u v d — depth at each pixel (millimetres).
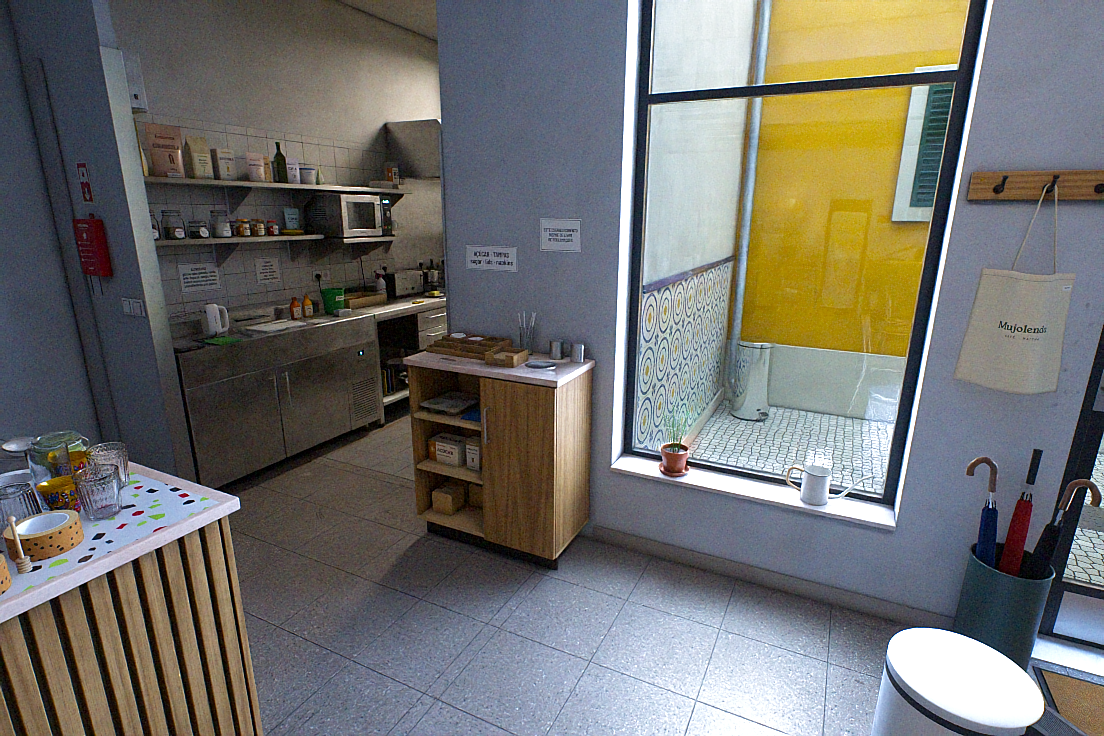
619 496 2865
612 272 2603
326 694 2017
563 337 2792
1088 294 1890
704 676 2112
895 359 4560
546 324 2817
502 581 2642
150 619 1226
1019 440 2071
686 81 3038
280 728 1883
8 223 2854
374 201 4412
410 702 1988
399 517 3184
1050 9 1770
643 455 2942
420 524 3115
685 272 3470
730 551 2671
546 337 2834
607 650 2232
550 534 2603
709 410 4705
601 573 2707
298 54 4164
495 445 2621
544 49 2498
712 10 3316
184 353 3015
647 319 2949
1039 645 2270
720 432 4459
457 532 2953
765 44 4346
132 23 3217
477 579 2655
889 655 1408
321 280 4592
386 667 2139
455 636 2298
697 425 4346
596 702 1995
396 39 4987
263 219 4080
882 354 4606
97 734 1156
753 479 2704
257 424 3460
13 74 2800
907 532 2311
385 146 5032
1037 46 1803
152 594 1219
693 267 3690
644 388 3057
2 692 1009
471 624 2366
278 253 4222
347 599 2510
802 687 2065
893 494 2460
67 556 1102
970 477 2167
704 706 1982
